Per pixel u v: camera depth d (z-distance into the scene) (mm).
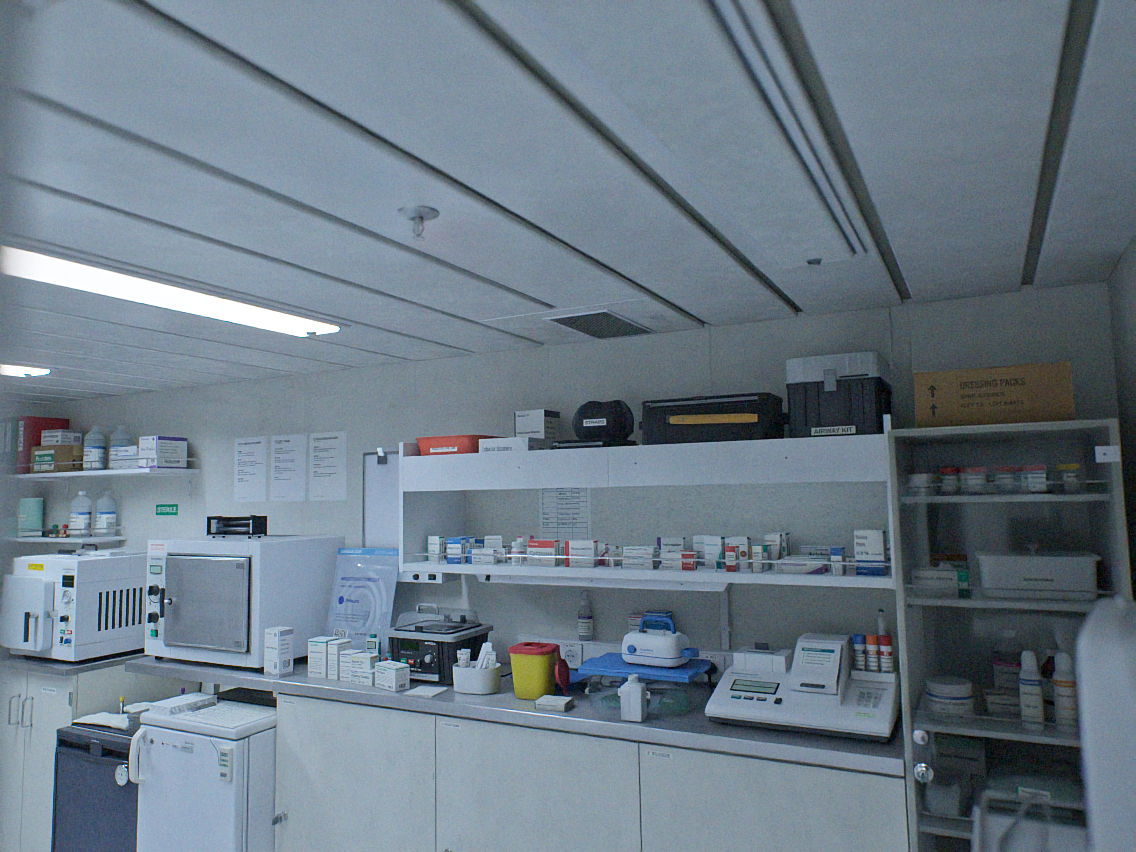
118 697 3344
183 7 879
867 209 1617
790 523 2505
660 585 2330
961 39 973
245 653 2859
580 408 2564
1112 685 627
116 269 1852
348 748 2583
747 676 2242
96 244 1685
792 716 2021
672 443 2346
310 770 2650
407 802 2461
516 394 3011
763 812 1970
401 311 2355
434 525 2891
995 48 995
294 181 1370
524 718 2278
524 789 2279
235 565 2892
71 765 3027
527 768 2279
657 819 2092
